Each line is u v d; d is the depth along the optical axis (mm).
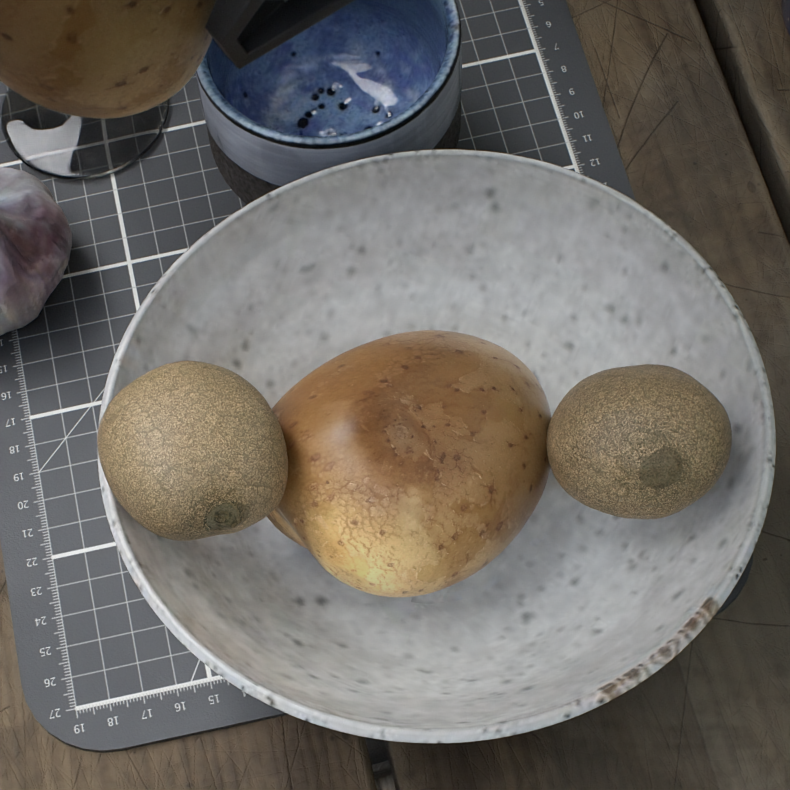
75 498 512
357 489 429
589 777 467
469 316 500
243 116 492
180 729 480
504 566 482
